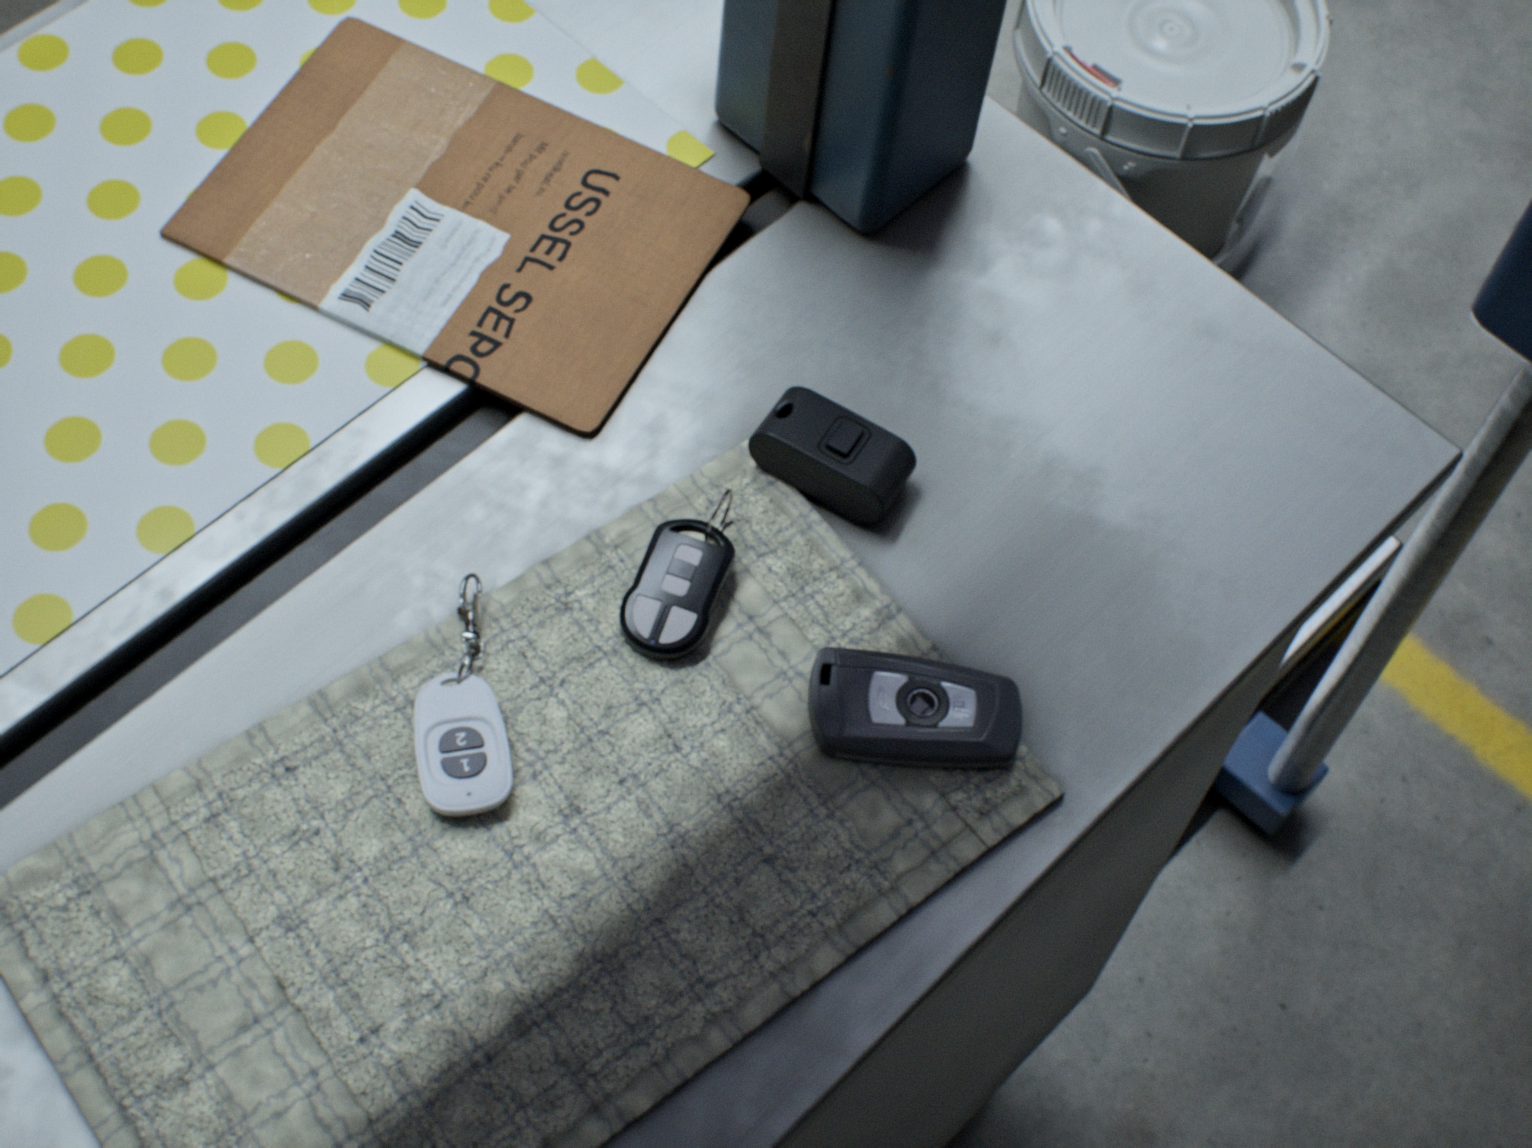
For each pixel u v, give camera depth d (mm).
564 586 883
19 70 1000
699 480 914
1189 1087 1636
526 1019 792
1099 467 937
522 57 1028
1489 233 2079
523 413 929
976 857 838
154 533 885
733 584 890
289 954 798
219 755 835
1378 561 1787
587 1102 779
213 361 929
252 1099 770
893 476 901
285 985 792
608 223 977
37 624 860
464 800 822
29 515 884
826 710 851
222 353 931
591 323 949
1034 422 947
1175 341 975
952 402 949
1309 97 1852
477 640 861
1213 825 1746
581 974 802
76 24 1017
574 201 981
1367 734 1798
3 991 787
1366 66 2176
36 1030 777
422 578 885
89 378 919
